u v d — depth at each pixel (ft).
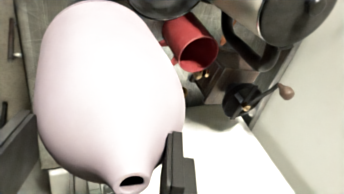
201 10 1.919
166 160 0.425
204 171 2.066
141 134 0.429
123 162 0.401
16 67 4.806
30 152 0.464
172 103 0.484
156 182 1.924
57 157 0.471
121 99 0.430
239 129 2.458
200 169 2.072
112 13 0.615
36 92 0.495
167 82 0.487
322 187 1.986
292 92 1.791
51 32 0.616
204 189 1.956
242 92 2.148
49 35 0.615
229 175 2.082
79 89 0.431
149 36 0.591
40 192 5.528
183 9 1.114
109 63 0.449
